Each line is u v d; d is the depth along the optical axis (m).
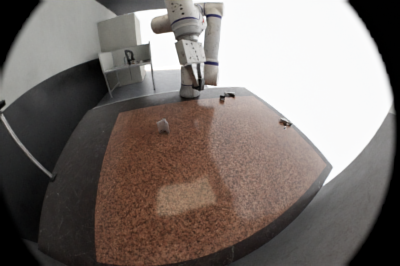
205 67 0.807
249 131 0.678
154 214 0.335
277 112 0.889
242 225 0.304
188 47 0.305
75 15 0.787
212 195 0.398
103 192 0.365
